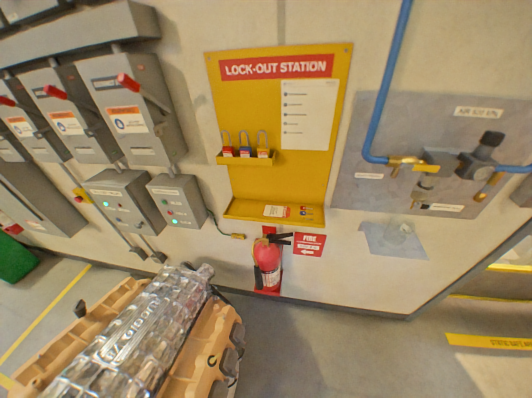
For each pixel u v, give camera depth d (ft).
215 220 2.964
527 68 1.108
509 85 1.202
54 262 5.886
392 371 3.403
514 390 2.850
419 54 1.230
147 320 2.287
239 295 4.836
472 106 1.336
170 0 1.292
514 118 1.309
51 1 1.260
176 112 1.887
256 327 4.218
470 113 1.369
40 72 1.459
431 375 3.274
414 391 3.125
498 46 1.085
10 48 1.432
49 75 1.465
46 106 1.685
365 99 1.478
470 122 1.410
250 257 3.515
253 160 1.821
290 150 1.911
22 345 3.927
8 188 2.743
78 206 3.565
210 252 3.688
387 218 2.270
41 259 5.998
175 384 2.028
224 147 1.898
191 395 1.933
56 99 1.614
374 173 1.892
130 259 4.839
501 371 3.121
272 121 1.750
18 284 5.236
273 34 1.331
